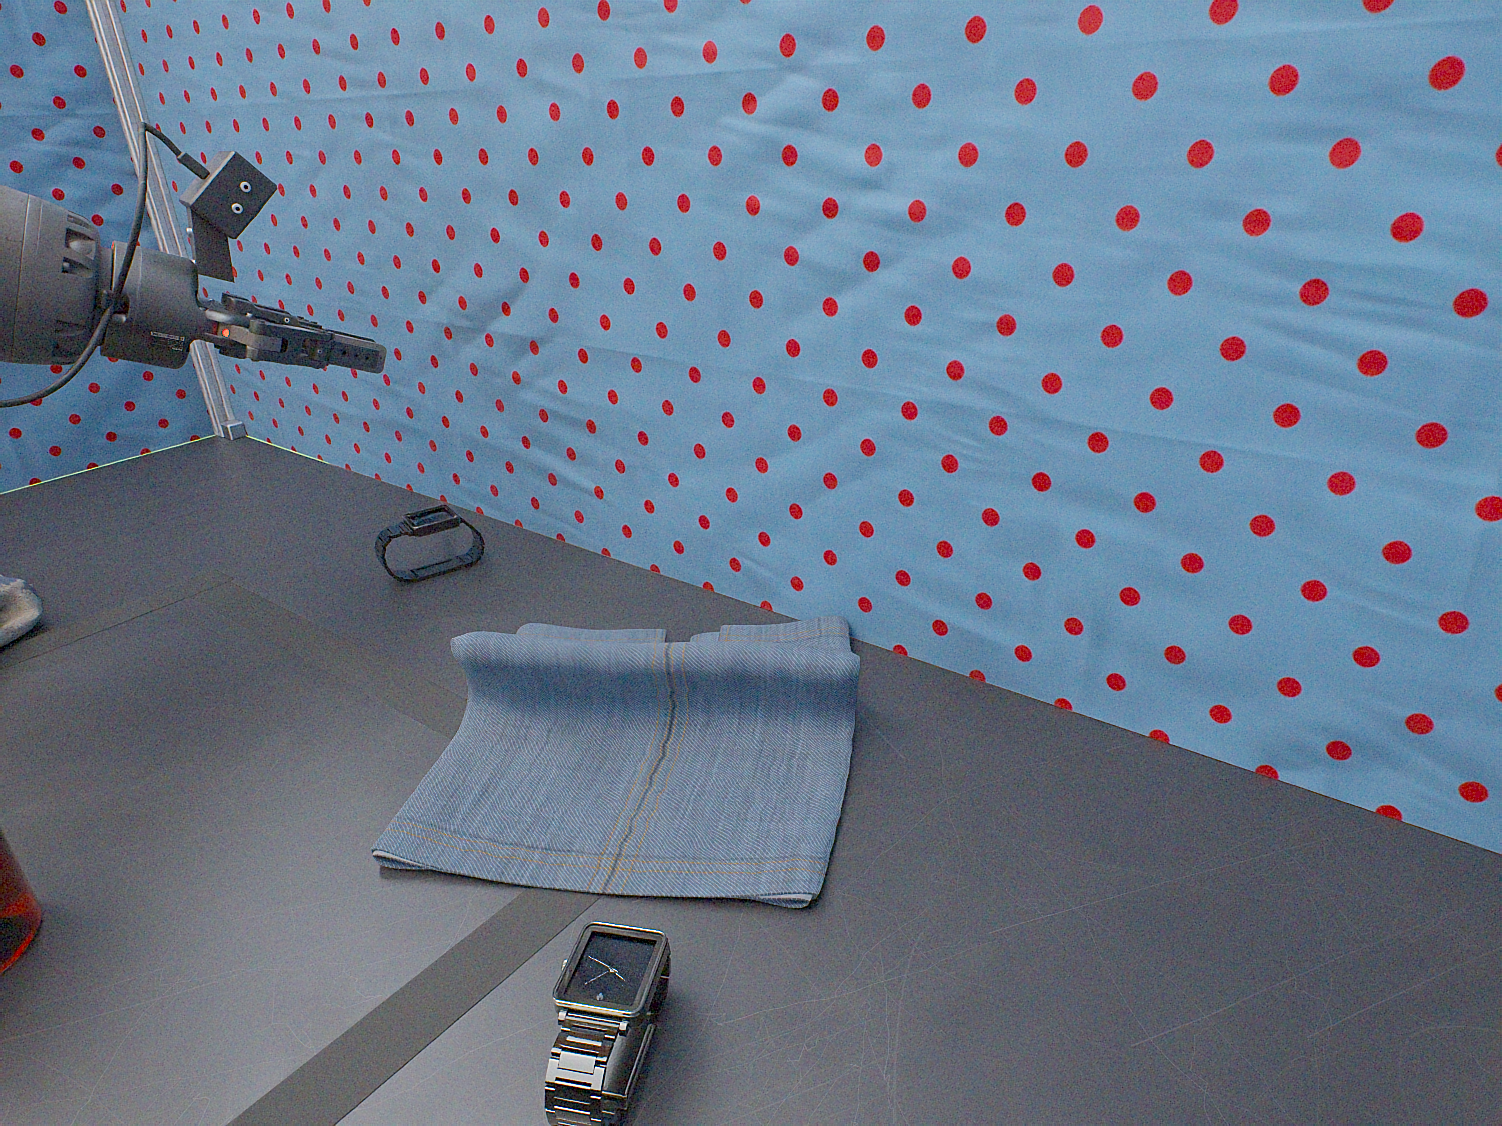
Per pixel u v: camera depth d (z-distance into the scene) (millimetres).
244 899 438
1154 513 473
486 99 652
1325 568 434
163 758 539
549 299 689
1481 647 407
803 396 580
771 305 569
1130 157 420
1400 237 372
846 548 604
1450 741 428
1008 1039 358
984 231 473
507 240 693
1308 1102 332
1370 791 459
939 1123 330
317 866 456
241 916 429
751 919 416
